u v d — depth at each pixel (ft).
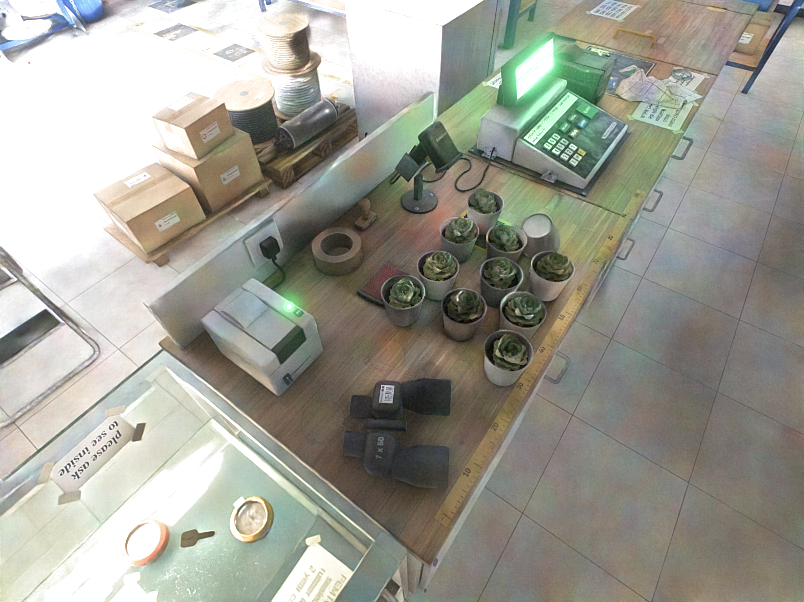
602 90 4.717
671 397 5.943
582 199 3.877
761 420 5.731
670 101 4.870
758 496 5.164
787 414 5.777
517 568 4.746
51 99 11.064
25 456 5.545
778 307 6.848
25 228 8.142
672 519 5.023
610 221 3.696
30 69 12.088
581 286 3.264
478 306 2.829
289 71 8.725
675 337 6.530
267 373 2.482
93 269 7.493
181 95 11.118
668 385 6.052
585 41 5.853
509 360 2.546
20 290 7.223
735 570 4.713
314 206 3.409
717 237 7.805
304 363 2.778
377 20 7.185
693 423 5.717
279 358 2.508
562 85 4.415
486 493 5.216
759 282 7.161
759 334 6.545
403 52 7.290
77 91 11.303
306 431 2.607
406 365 2.872
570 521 5.022
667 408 5.847
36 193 8.770
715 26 6.103
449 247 3.258
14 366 6.346
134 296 7.120
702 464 5.396
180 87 11.373
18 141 9.917
